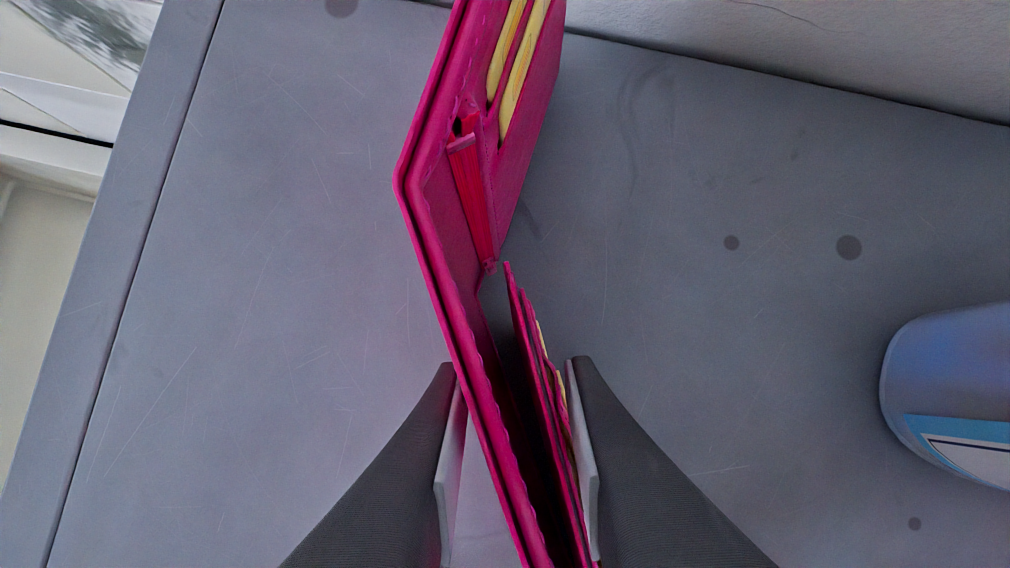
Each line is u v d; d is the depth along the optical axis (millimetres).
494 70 118
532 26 136
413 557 63
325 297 225
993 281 218
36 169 651
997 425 155
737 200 225
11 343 747
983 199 223
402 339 221
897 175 225
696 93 232
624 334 219
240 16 242
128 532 214
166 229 230
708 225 224
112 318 226
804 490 210
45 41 365
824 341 217
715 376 216
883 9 191
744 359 217
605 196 227
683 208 225
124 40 334
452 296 94
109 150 598
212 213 231
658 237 224
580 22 238
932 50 204
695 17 218
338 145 233
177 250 229
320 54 239
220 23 242
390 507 69
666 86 233
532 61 148
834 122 229
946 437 178
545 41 159
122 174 234
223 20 242
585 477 79
